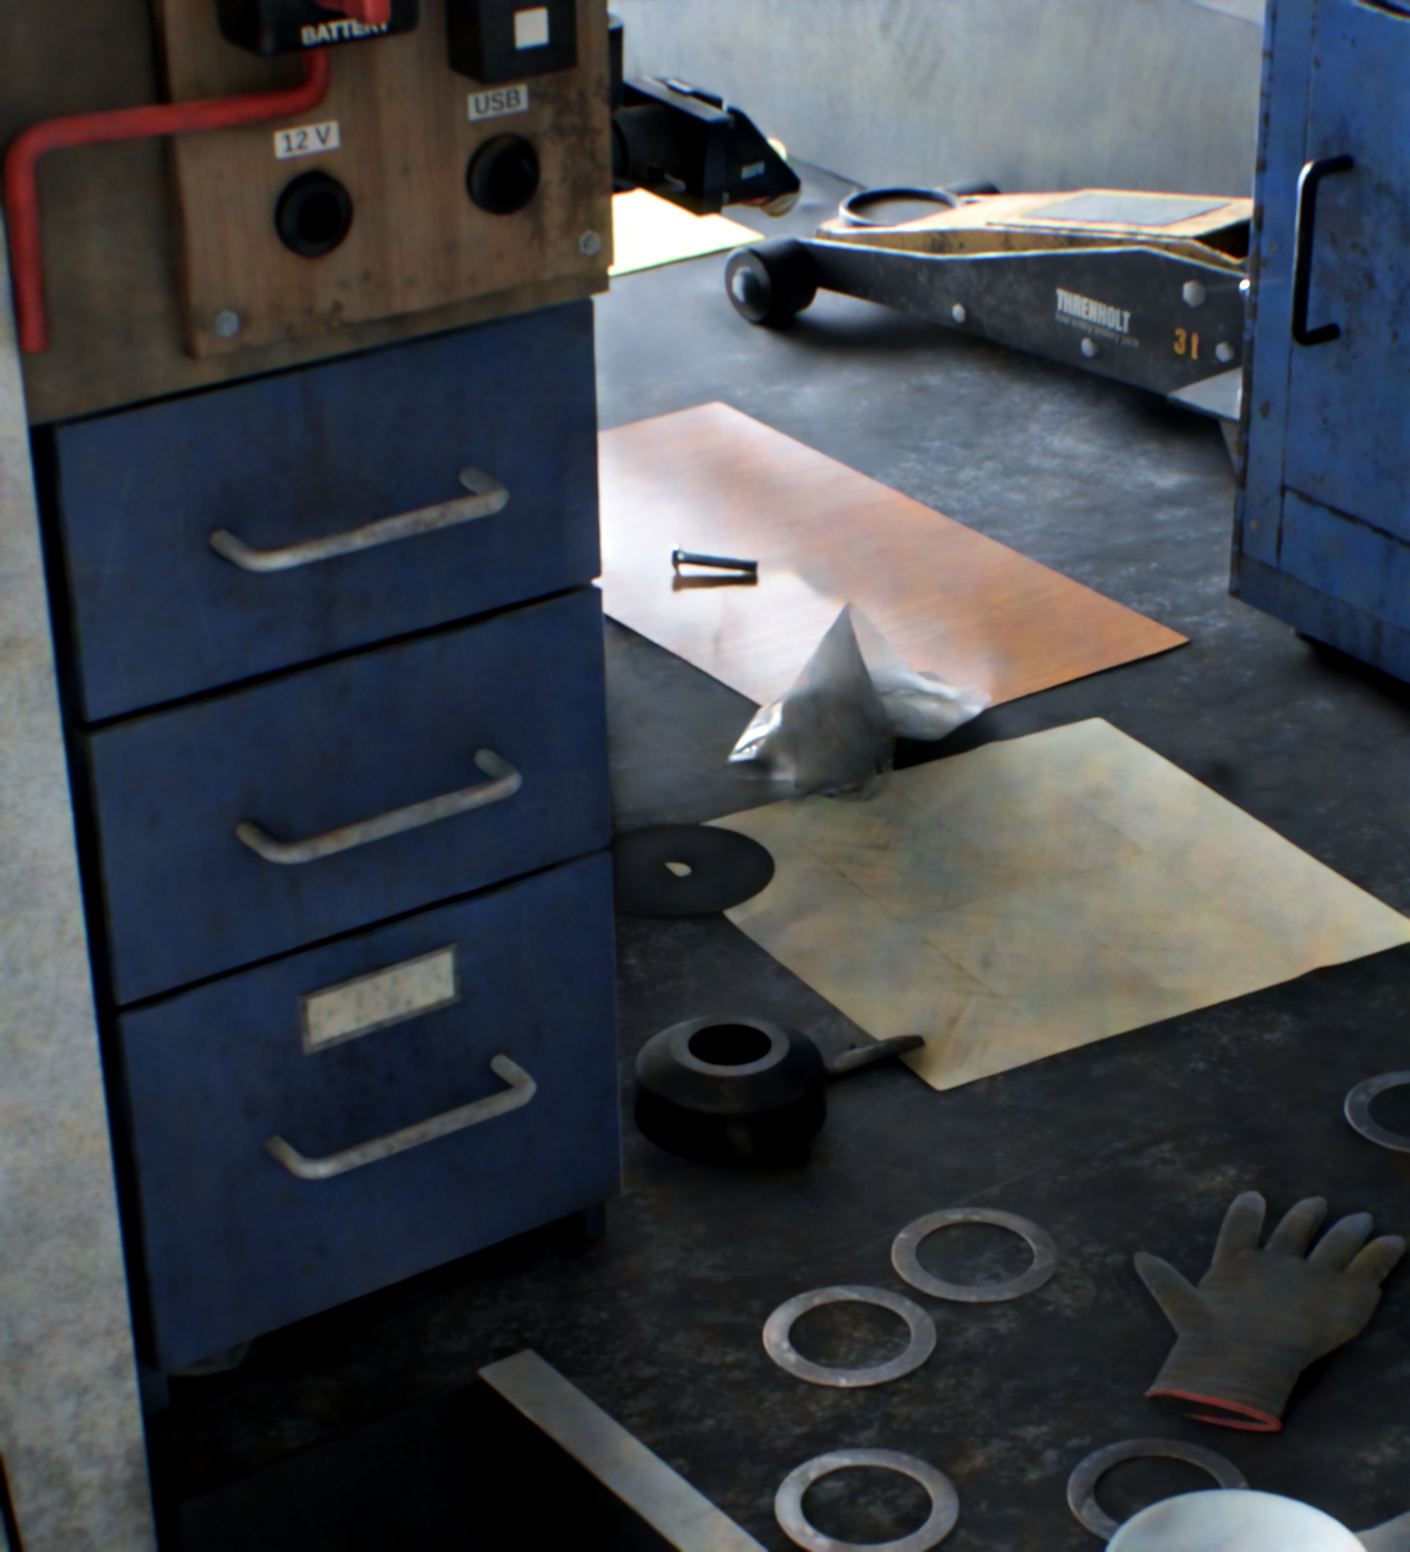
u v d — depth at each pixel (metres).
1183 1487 1.831
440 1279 1.978
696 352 3.210
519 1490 1.915
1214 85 3.169
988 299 3.137
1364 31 2.420
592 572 1.793
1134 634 2.709
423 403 1.691
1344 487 2.572
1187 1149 2.102
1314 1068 2.182
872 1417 1.878
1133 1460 1.850
